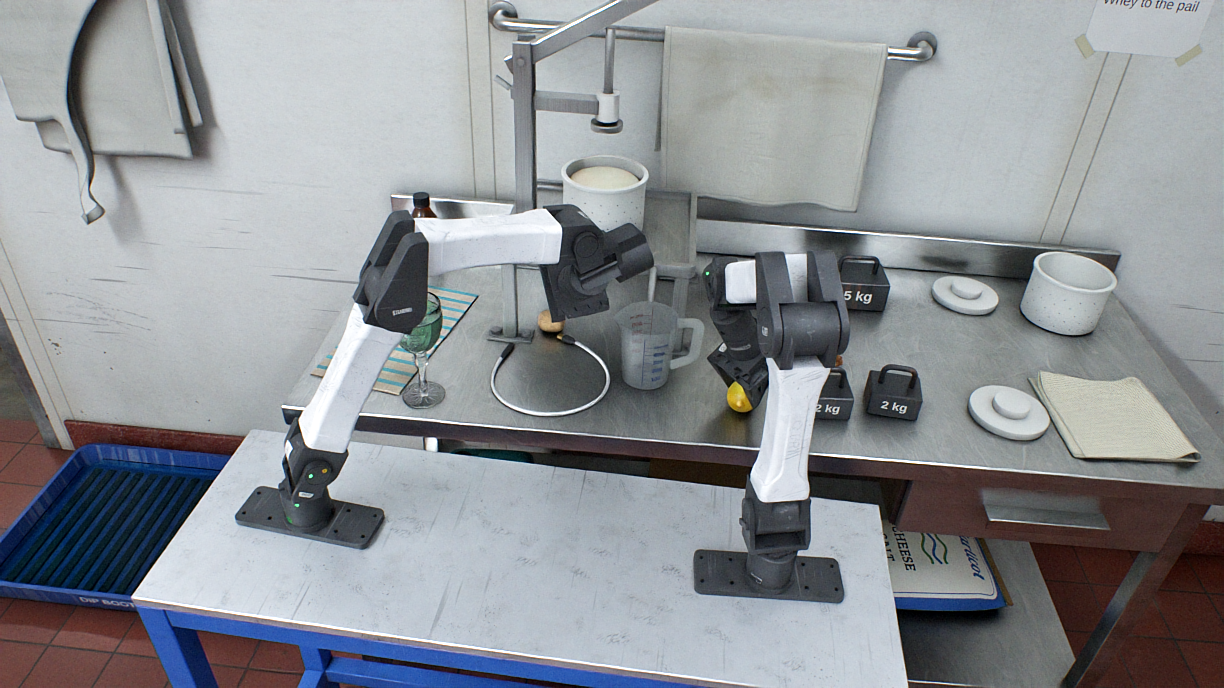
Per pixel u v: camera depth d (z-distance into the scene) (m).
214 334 2.131
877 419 1.417
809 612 1.117
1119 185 1.729
